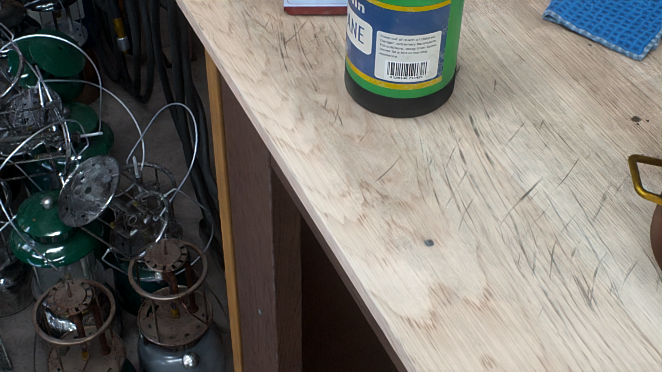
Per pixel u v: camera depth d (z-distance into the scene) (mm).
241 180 1195
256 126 890
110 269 2036
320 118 880
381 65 843
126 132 2324
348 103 895
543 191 821
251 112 892
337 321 1650
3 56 2056
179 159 2263
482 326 725
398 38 819
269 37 961
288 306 1249
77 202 1625
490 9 998
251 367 1490
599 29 965
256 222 1190
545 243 782
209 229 2056
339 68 929
